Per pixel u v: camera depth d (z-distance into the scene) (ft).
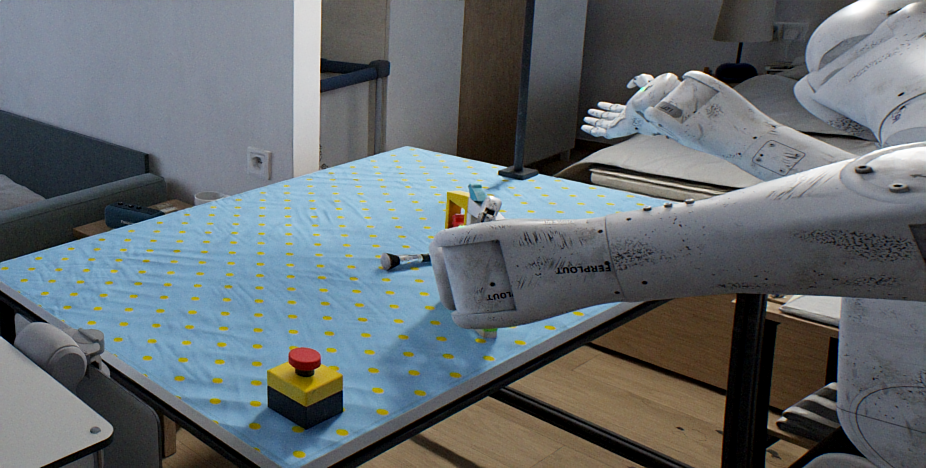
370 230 5.756
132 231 5.984
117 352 4.359
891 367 3.523
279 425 3.683
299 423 3.661
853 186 2.340
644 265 2.528
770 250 2.381
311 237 5.694
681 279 2.498
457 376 3.979
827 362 7.437
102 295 5.013
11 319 5.547
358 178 6.831
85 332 3.837
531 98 14.117
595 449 7.526
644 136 9.493
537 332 4.330
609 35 15.088
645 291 2.560
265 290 4.955
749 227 2.403
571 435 7.723
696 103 4.656
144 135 9.299
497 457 7.472
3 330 5.529
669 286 2.523
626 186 8.656
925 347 3.449
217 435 3.732
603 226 2.629
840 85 2.896
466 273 2.817
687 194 8.243
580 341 4.509
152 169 9.297
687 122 4.630
